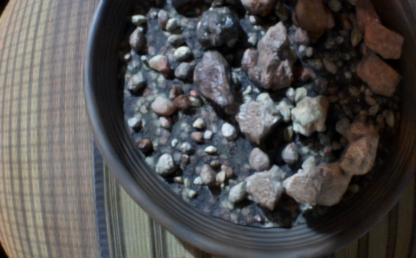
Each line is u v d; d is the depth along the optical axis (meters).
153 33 0.405
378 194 0.369
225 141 0.389
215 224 0.374
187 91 0.396
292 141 0.392
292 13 0.412
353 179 0.388
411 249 0.411
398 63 0.407
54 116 0.430
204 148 0.388
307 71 0.395
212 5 0.400
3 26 0.447
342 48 0.408
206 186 0.383
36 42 0.443
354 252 0.412
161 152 0.387
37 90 0.434
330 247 0.335
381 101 0.400
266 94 0.389
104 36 0.382
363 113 0.390
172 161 0.372
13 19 0.449
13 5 0.453
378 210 0.343
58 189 0.419
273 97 0.398
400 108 0.399
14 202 0.414
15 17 0.449
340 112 0.398
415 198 0.421
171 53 0.402
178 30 0.406
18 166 0.421
